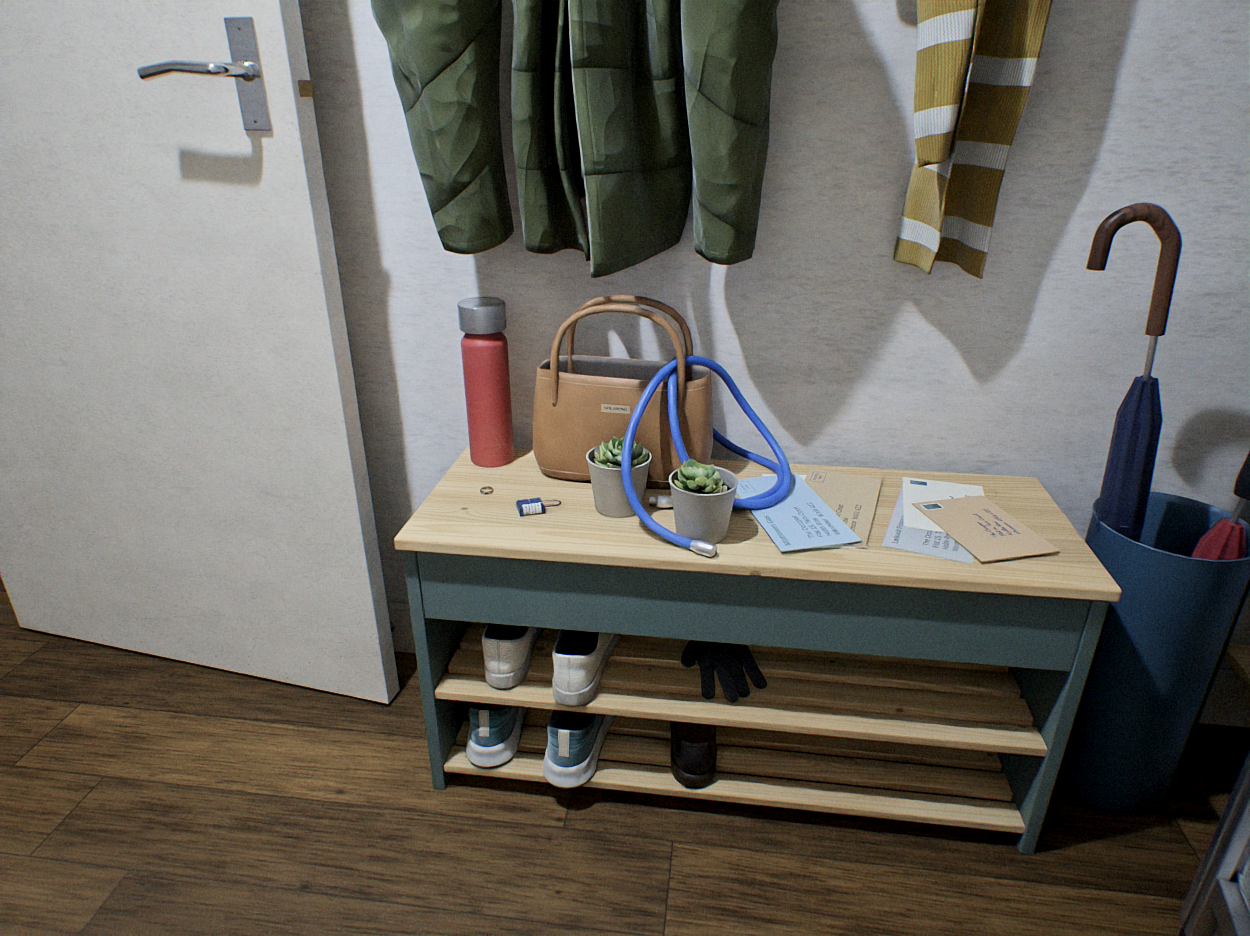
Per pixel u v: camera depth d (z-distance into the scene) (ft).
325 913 3.547
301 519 4.320
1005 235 3.738
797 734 4.320
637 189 3.440
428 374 4.425
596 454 3.678
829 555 3.388
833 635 3.470
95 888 3.658
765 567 3.323
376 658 4.598
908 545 3.449
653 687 3.973
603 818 4.014
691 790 3.972
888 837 3.913
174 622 4.953
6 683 4.930
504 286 4.161
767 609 3.460
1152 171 3.550
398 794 4.150
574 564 3.497
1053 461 4.156
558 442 3.934
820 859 3.800
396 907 3.573
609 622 3.600
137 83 3.536
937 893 3.638
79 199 3.869
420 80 3.230
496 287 4.169
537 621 3.652
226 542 4.546
